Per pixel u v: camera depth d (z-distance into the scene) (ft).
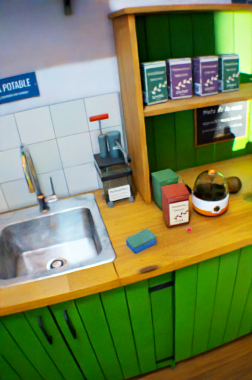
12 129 3.806
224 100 3.659
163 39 3.768
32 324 3.078
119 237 3.559
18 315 2.951
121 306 3.322
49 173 4.271
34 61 3.502
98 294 3.114
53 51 3.510
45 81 3.667
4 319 2.927
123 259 3.219
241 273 3.714
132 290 3.234
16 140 3.894
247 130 4.883
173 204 3.427
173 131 4.498
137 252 3.272
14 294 2.894
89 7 3.358
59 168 4.280
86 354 3.648
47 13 3.254
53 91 3.762
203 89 3.770
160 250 3.279
